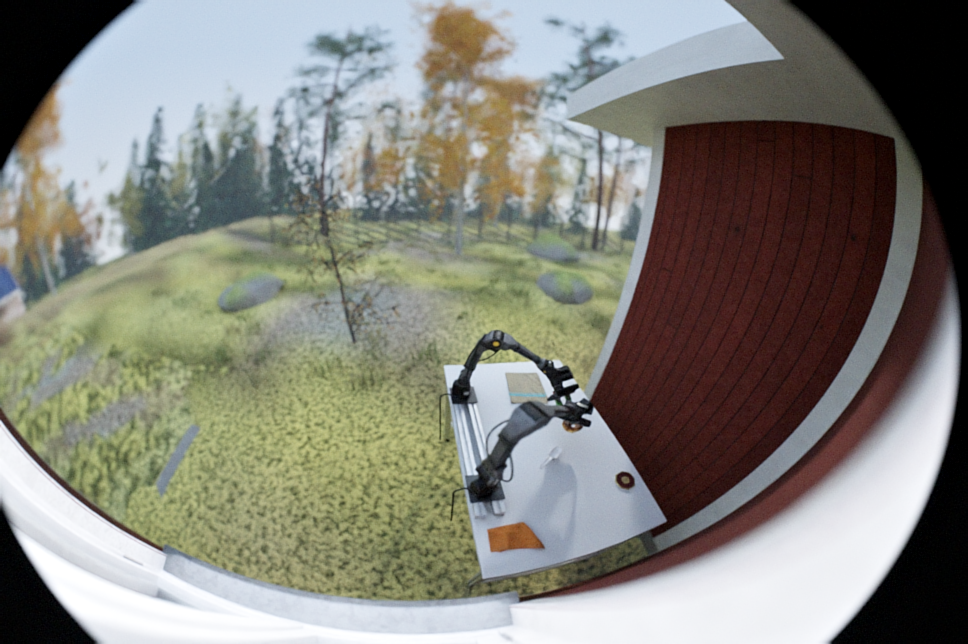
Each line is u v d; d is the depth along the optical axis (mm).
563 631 195
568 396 1158
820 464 111
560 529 754
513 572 614
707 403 972
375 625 357
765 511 154
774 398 605
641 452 1411
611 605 143
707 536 334
